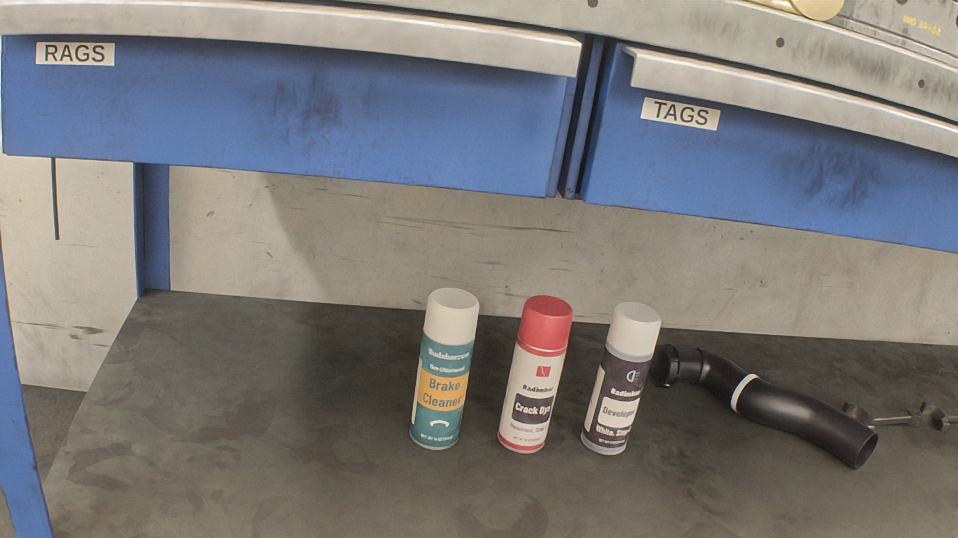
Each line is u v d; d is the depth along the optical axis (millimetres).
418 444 987
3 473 653
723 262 1427
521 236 1352
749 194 592
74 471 816
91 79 488
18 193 1192
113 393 968
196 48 491
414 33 475
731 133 567
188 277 1306
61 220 1226
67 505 764
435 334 916
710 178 582
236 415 979
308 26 464
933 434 1174
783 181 591
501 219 1333
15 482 659
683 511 934
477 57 487
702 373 1191
